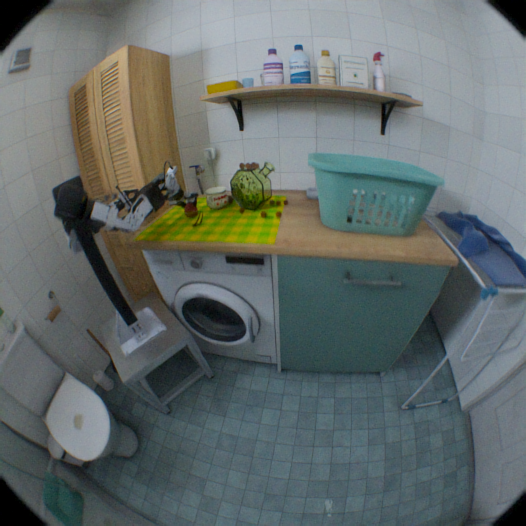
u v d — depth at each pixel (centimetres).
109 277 70.7
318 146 99.1
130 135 72.8
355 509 45.8
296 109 89.0
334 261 65.0
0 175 32.0
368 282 62.3
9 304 46.0
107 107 64.0
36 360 50.3
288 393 108.1
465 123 65.6
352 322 80.3
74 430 42.5
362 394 101.6
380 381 106.2
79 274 98.8
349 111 84.3
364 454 71.8
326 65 61.9
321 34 59.4
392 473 58.0
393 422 83.0
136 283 135.1
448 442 59.7
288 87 66.3
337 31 56.3
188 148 109.4
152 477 60.2
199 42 67.4
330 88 63.5
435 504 29.2
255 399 105.9
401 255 58.8
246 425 92.8
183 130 102.7
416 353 116.6
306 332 88.4
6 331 41.2
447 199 96.8
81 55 44.8
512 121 35.0
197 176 113.3
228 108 92.9
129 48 45.0
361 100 79.1
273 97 86.7
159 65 69.0
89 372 98.2
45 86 35.1
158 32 59.6
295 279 72.0
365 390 103.4
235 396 107.5
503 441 27.6
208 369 110.8
